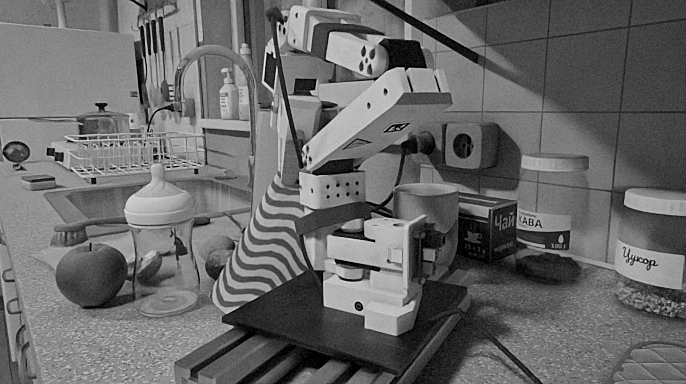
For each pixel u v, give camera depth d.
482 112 0.743
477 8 0.728
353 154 0.388
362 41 0.319
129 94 2.189
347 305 0.390
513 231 0.669
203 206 1.405
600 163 0.612
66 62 2.027
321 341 0.343
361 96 0.324
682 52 0.531
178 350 0.425
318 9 0.390
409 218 0.572
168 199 0.474
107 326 0.474
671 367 0.372
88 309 0.515
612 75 0.589
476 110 0.752
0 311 2.680
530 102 0.677
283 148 0.461
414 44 0.324
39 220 0.921
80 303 0.507
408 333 0.353
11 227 0.871
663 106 0.550
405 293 0.370
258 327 0.366
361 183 0.417
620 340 0.435
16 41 1.918
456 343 0.430
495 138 0.717
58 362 0.411
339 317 0.380
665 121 0.550
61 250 0.703
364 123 0.324
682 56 0.531
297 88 0.440
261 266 0.491
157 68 2.023
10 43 1.908
